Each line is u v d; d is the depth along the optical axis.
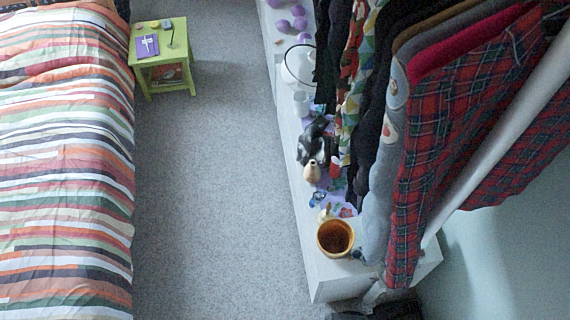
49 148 1.907
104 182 1.879
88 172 1.848
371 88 0.799
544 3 0.506
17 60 2.079
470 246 1.488
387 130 0.705
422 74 0.608
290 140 1.910
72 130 1.951
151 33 2.494
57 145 1.914
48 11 2.192
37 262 1.631
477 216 1.414
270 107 2.682
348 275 1.584
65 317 1.520
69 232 1.703
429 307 1.950
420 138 0.640
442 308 1.799
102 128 1.993
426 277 1.948
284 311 2.056
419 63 0.594
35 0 2.271
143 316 2.033
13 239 1.681
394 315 1.976
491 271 1.359
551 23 0.541
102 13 2.312
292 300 2.084
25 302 1.549
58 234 1.691
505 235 1.254
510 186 1.026
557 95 0.707
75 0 2.426
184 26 2.523
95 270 1.648
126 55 2.398
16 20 2.131
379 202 0.860
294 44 2.185
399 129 0.690
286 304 2.074
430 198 0.844
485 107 0.689
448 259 1.686
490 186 1.036
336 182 1.782
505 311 1.293
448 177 0.972
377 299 2.087
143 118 2.635
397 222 0.772
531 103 0.608
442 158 0.728
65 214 1.735
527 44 0.556
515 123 0.654
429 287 1.924
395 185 0.717
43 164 1.864
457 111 0.627
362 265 1.604
